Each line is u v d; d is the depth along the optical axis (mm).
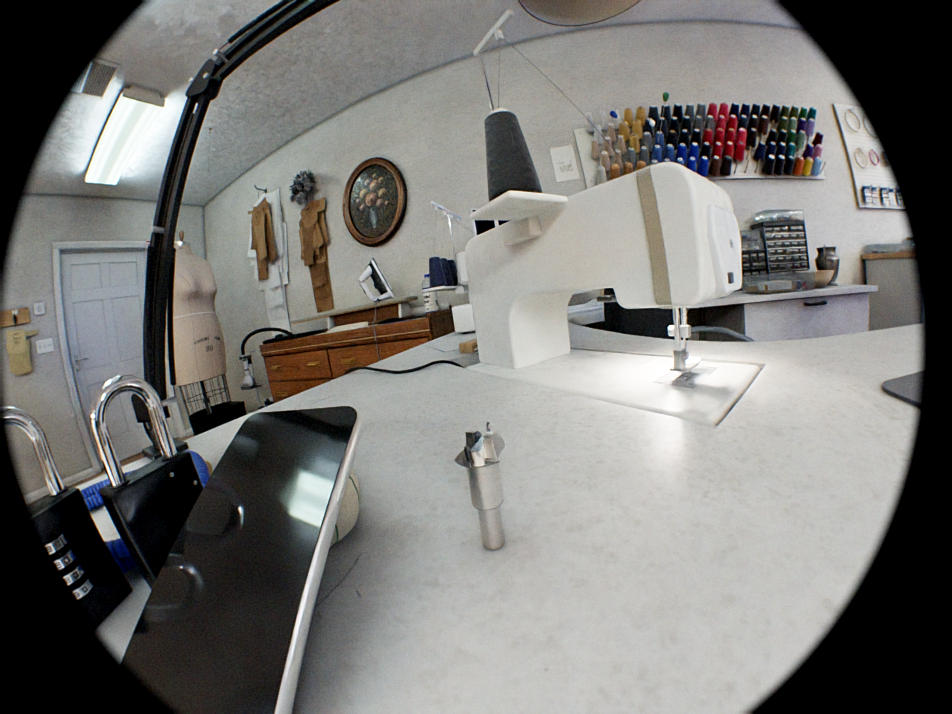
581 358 475
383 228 2087
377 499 183
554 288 368
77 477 1401
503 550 127
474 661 73
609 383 334
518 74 1606
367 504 178
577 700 53
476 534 141
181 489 111
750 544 84
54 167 1013
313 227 2244
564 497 158
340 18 1137
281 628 61
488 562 121
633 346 493
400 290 2144
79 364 1619
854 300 771
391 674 70
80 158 1135
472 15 1282
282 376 2019
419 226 2018
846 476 85
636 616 76
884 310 881
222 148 1987
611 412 257
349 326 1879
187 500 112
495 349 513
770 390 208
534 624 85
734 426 176
